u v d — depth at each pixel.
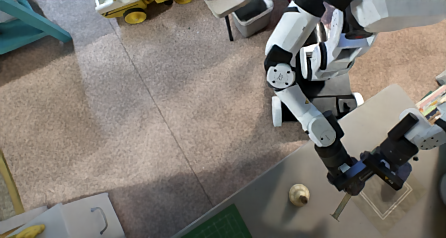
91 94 1.965
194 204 1.779
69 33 2.087
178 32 2.110
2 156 1.847
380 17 0.692
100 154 1.854
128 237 1.722
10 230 1.571
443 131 0.769
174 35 2.102
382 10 0.675
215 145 1.882
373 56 2.082
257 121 1.932
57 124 1.904
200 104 1.958
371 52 2.091
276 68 0.752
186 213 1.763
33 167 1.829
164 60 2.045
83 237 1.380
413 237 1.087
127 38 2.089
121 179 1.813
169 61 2.044
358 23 0.849
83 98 1.957
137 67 2.027
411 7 0.669
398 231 1.091
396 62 2.072
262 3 2.019
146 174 1.824
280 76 0.761
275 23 2.145
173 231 1.734
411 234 1.090
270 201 1.113
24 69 2.009
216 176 1.828
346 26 1.042
